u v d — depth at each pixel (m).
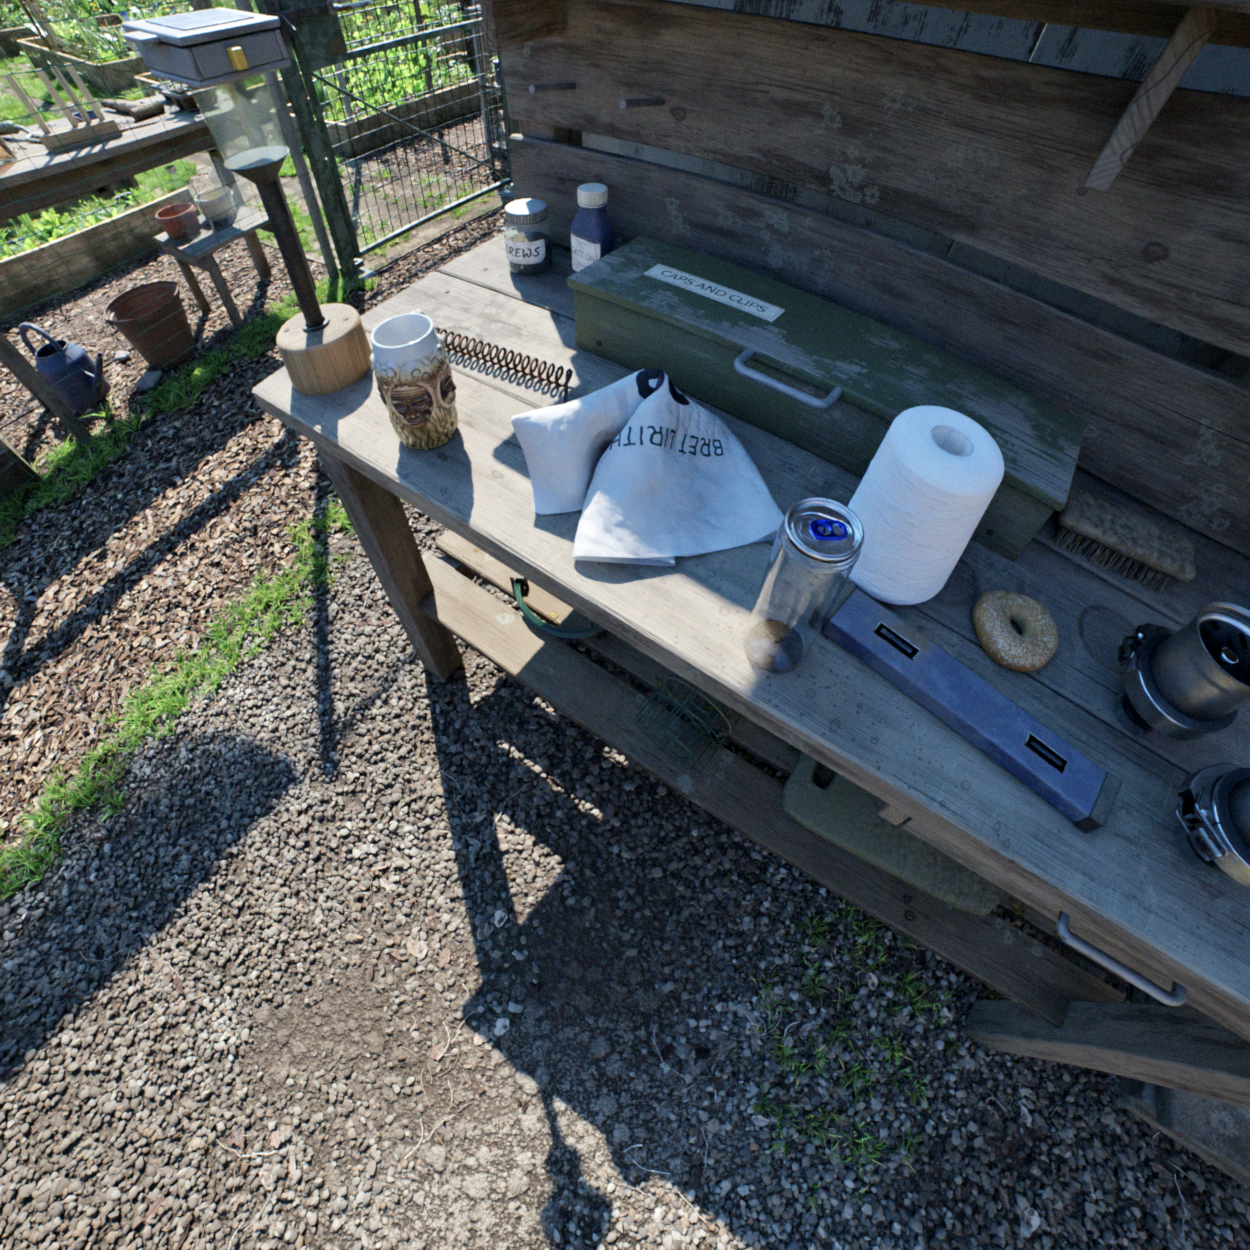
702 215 0.745
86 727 1.305
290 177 3.232
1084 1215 0.857
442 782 1.273
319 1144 0.899
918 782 0.474
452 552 1.231
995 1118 0.922
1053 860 0.434
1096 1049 0.693
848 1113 0.935
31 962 1.022
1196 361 0.676
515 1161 0.898
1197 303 0.485
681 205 0.751
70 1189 0.848
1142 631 0.475
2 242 2.331
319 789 1.259
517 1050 1.001
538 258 0.855
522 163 0.834
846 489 0.646
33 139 1.532
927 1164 0.891
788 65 0.550
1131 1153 0.891
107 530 1.649
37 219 2.748
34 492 1.729
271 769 1.278
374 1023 1.014
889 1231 0.843
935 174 0.547
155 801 1.222
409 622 1.210
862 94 0.532
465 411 0.702
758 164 0.650
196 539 1.628
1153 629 0.476
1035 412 0.579
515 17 0.584
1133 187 0.459
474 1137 0.916
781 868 1.188
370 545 1.013
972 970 0.819
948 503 0.448
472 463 0.656
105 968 1.022
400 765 1.296
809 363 0.601
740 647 0.539
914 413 0.471
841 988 1.066
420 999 1.042
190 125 1.639
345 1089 0.943
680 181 0.725
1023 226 0.531
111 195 1.624
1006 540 0.585
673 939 1.116
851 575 0.559
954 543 0.485
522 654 1.112
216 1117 0.910
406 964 1.073
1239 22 0.374
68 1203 0.844
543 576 0.589
